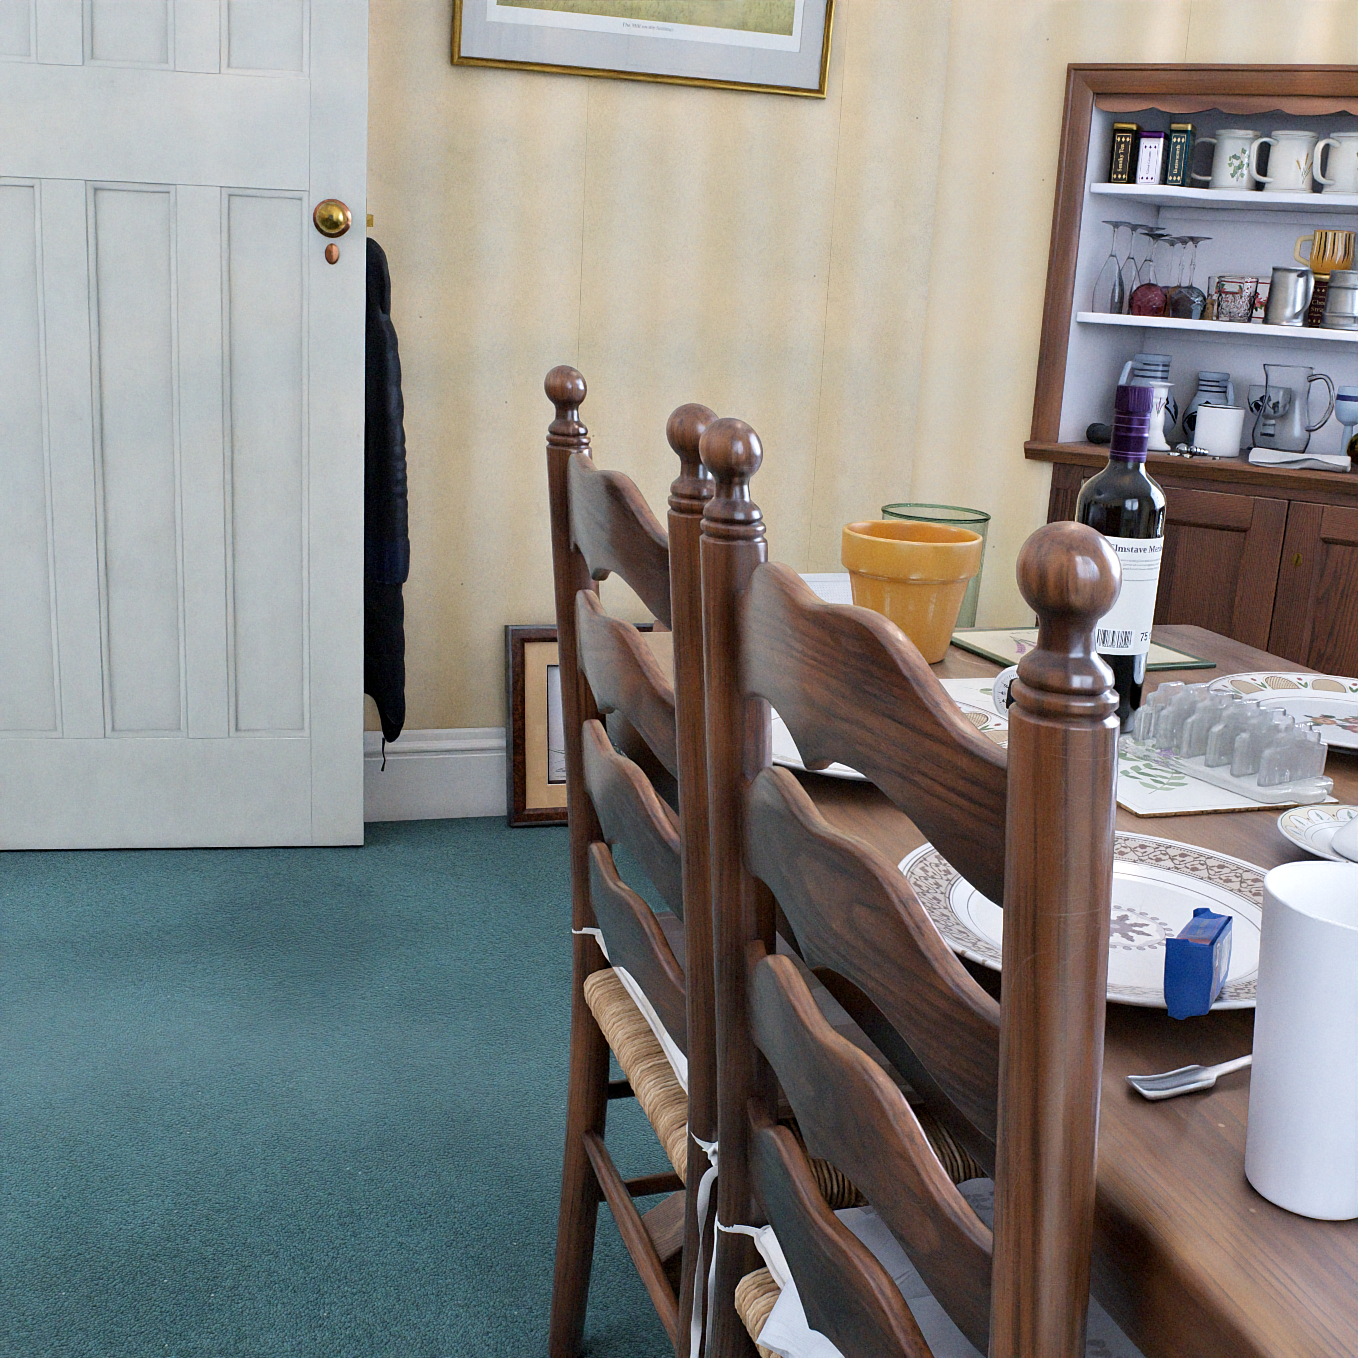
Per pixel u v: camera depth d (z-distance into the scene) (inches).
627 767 47.02
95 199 104.08
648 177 119.27
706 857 42.12
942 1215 27.34
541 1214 73.86
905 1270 37.62
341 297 108.42
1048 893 22.57
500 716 127.13
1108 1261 25.91
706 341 124.04
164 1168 75.61
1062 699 21.76
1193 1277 23.73
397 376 112.39
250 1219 71.99
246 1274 67.96
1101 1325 35.78
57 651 111.08
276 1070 85.68
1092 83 118.36
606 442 123.78
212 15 102.05
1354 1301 22.59
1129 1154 26.48
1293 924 23.67
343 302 108.54
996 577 130.66
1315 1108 24.02
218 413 108.87
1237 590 121.02
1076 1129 23.65
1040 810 22.28
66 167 102.75
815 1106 31.74
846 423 129.41
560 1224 62.17
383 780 124.69
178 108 103.15
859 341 127.86
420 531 121.23
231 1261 68.79
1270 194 117.47
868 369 128.74
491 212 116.50
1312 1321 22.12
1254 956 34.07
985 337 126.97
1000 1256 24.86
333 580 113.49
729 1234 41.15
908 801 26.22
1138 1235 25.07
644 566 43.16
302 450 110.97
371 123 112.31
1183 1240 24.29
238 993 94.48
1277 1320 22.26
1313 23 110.62
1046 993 23.01
